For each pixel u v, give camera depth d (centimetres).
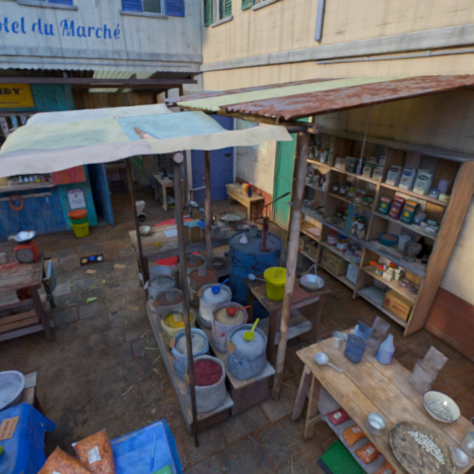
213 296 264.7
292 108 158.7
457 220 265.2
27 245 302.1
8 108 434.2
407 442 149.1
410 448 146.6
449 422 158.6
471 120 251.9
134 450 128.2
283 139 142.3
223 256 419.3
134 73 450.6
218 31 622.9
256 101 204.9
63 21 581.5
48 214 514.4
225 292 271.5
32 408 175.2
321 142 396.4
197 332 249.2
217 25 620.0
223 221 384.2
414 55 279.5
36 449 161.9
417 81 232.4
